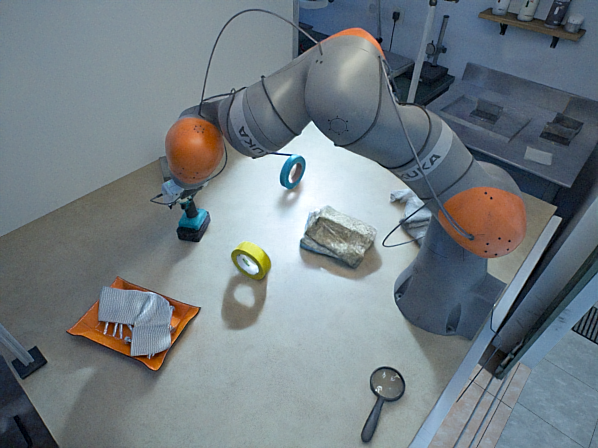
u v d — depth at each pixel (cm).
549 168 156.8
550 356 191.4
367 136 63.6
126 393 91.2
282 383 93.8
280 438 85.1
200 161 83.4
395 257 123.3
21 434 160.6
